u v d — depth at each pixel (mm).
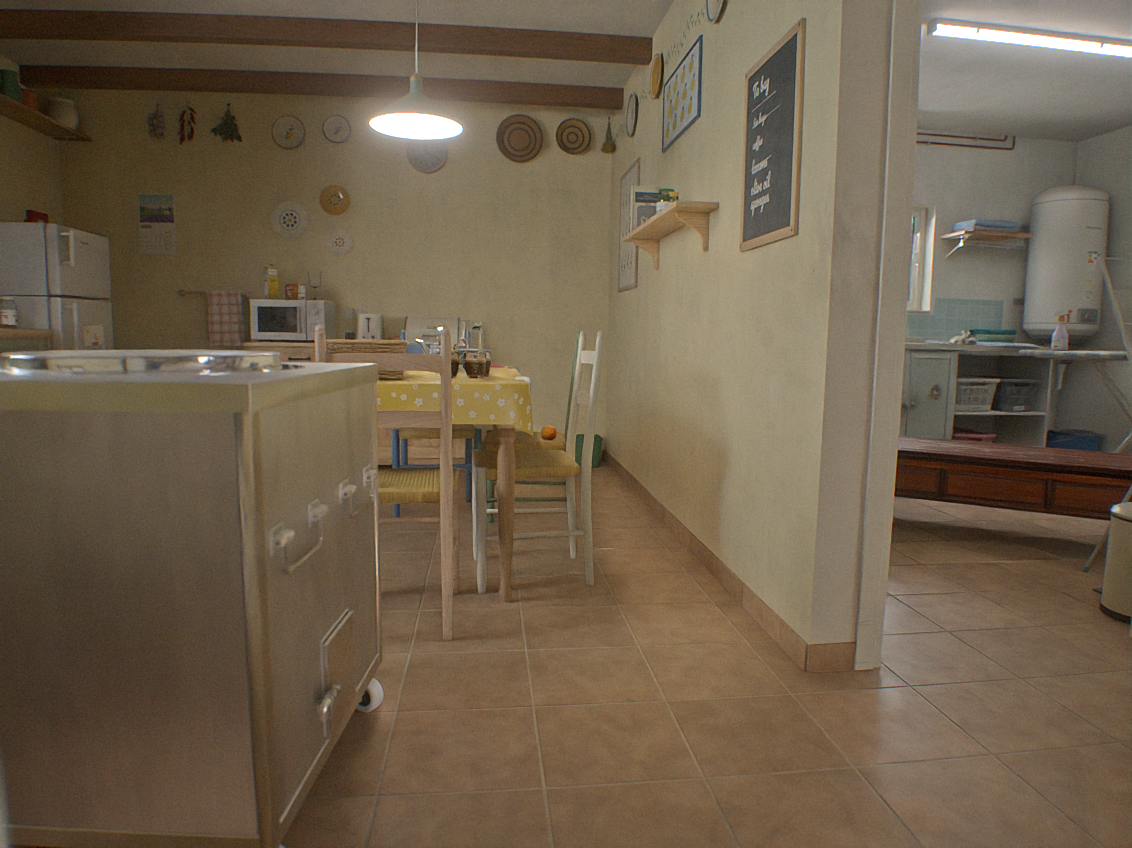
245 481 1036
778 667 2026
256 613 1060
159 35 3565
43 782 1090
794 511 2092
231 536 1045
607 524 3563
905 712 1778
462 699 1821
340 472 1466
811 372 1984
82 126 4692
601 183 5149
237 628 1062
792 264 2105
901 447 3500
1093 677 1959
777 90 2171
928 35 3560
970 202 5496
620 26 3721
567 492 2965
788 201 2100
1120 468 2989
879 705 1813
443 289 5109
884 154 1848
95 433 1024
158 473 1032
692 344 3131
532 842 1301
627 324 4561
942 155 5424
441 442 2106
